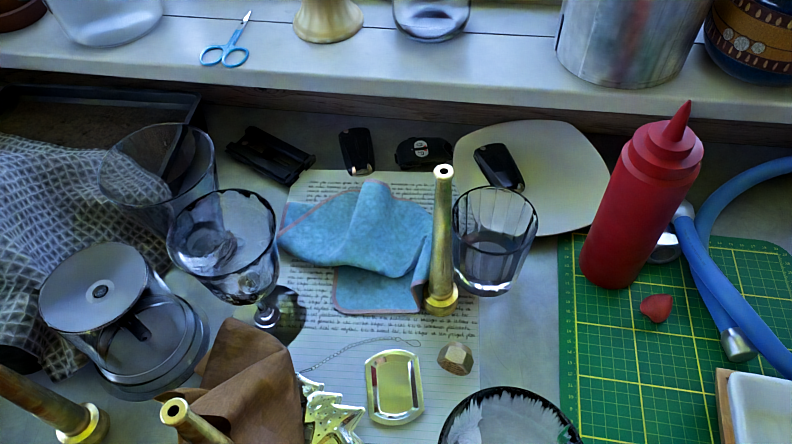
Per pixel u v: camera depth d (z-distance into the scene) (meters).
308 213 0.571
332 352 0.495
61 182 0.549
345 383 0.477
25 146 0.618
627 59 0.509
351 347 0.497
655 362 0.472
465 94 0.562
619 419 0.445
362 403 0.465
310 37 0.605
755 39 0.489
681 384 0.459
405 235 0.555
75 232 0.542
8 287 0.456
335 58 0.589
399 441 0.445
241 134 0.674
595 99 0.540
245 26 0.634
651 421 0.443
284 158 0.636
